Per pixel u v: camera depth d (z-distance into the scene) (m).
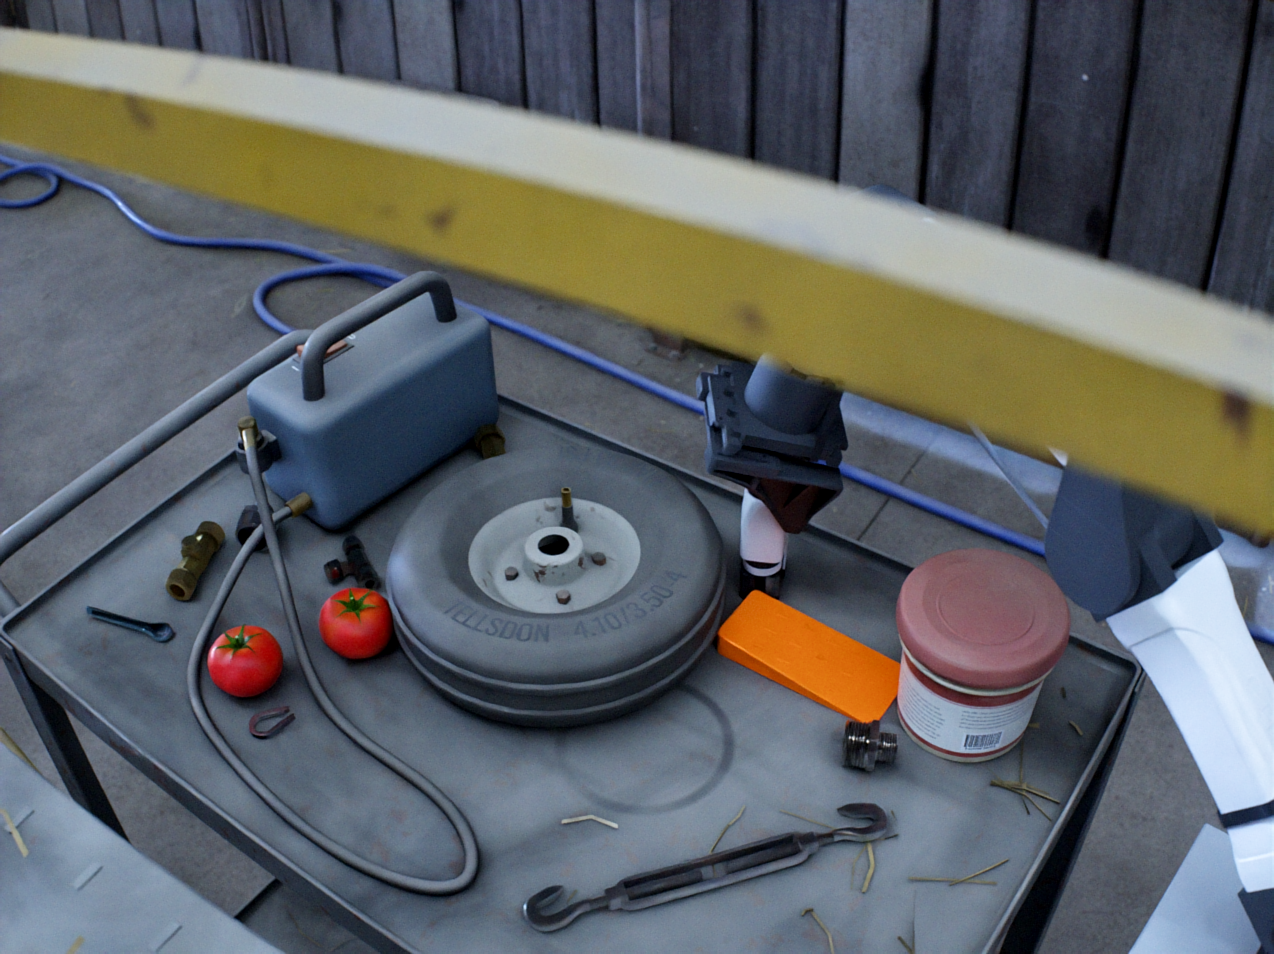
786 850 0.857
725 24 2.170
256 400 1.079
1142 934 0.802
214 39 3.029
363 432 1.083
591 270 0.243
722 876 0.841
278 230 3.126
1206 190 1.838
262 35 2.929
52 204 3.349
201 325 2.800
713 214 0.225
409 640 0.950
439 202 0.254
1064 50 1.849
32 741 1.886
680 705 0.970
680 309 0.237
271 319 2.763
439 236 0.259
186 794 0.904
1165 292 0.205
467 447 1.215
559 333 2.718
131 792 1.816
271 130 0.269
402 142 0.253
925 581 0.905
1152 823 1.726
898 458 2.376
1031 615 0.879
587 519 1.045
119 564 1.101
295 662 1.010
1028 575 0.906
